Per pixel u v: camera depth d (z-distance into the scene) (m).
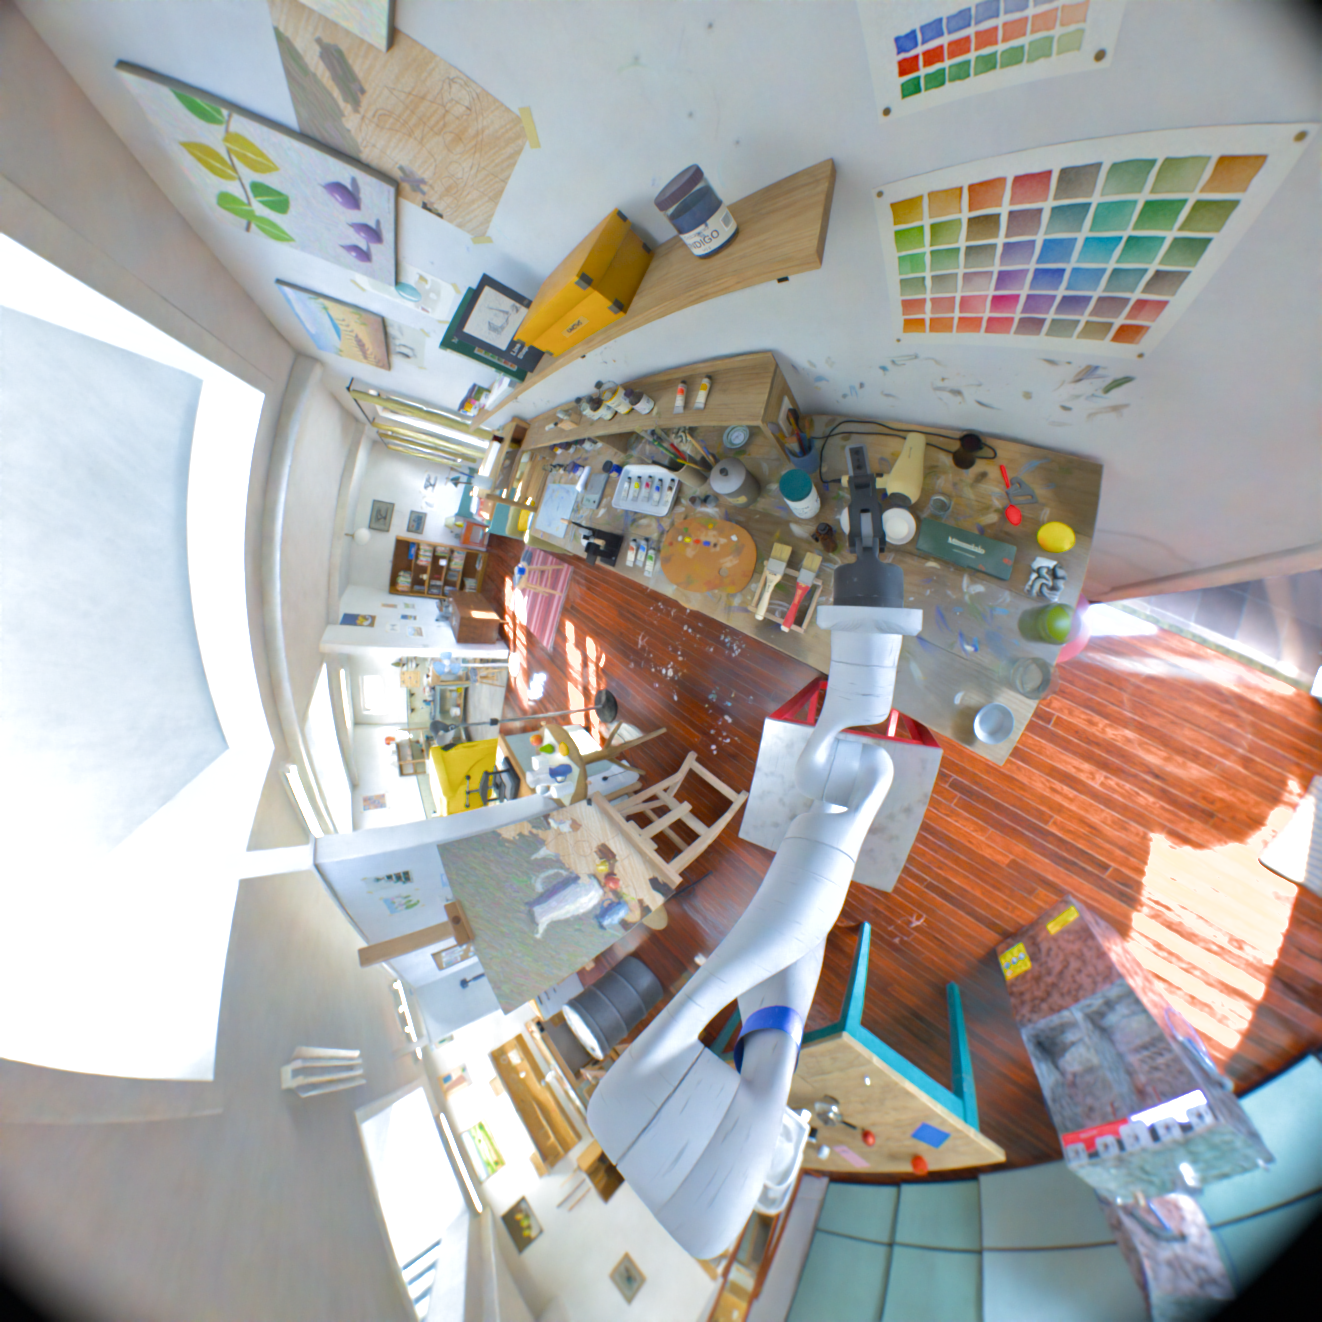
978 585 0.367
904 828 0.384
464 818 1.275
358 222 0.203
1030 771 0.500
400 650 3.034
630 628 2.372
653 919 1.251
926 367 0.310
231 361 0.353
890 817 0.414
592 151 0.151
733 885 1.423
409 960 1.196
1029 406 0.210
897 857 0.374
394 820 3.237
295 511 1.317
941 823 0.730
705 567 0.899
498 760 2.101
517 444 1.998
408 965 1.206
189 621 0.605
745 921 0.137
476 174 0.175
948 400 0.340
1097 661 0.360
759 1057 0.066
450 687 5.782
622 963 1.821
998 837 0.521
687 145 0.130
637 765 2.179
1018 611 0.300
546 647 3.296
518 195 0.224
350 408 1.693
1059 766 0.412
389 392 1.303
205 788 0.562
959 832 0.656
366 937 0.859
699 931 1.494
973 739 0.340
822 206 0.119
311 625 1.999
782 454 0.674
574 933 0.656
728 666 1.738
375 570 4.137
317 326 0.522
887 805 0.427
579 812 1.239
